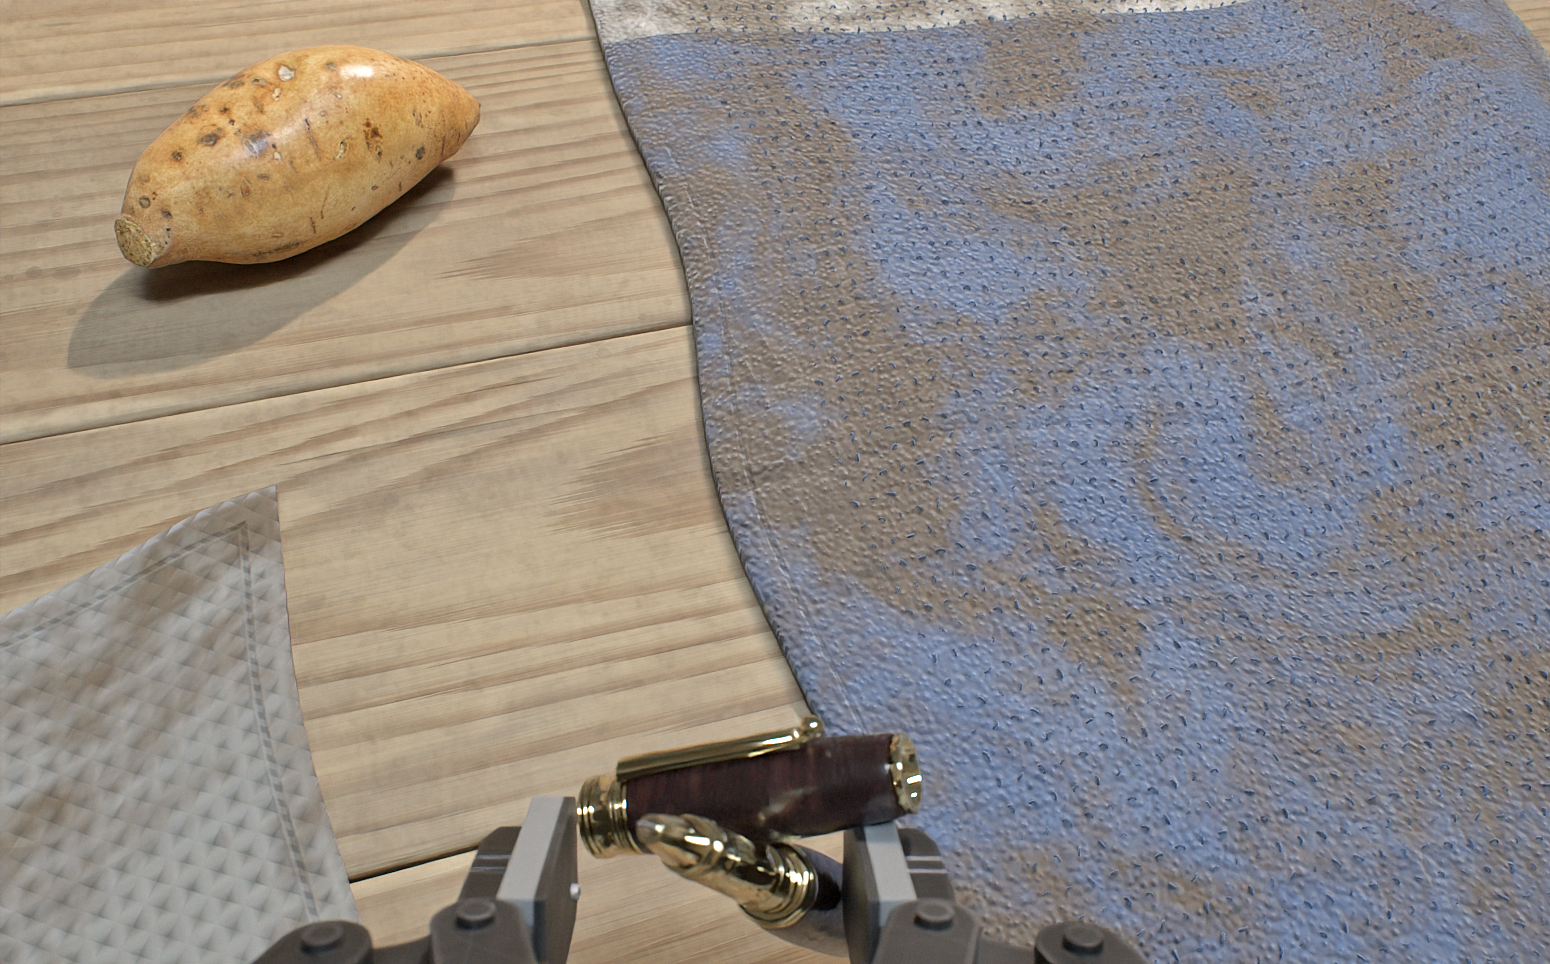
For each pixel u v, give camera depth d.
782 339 0.386
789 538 0.343
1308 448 0.383
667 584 0.337
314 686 0.310
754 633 0.331
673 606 0.333
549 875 0.180
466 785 0.299
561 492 0.351
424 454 0.353
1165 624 0.341
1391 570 0.359
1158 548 0.356
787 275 0.403
